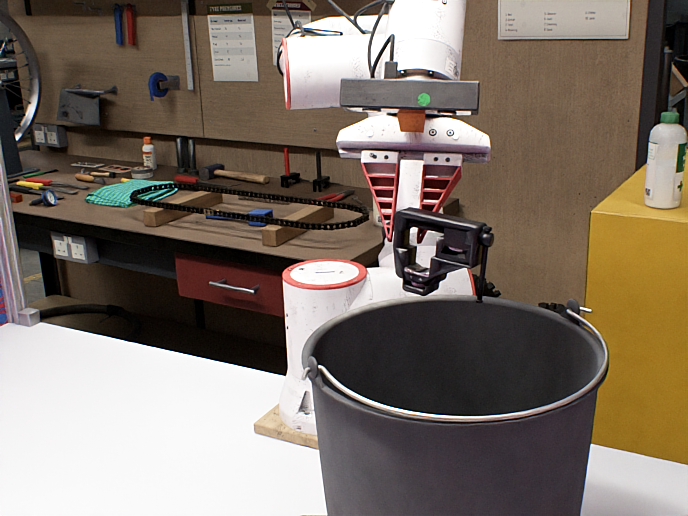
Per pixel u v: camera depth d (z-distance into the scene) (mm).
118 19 3041
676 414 1739
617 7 2223
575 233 2472
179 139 3020
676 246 1640
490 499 741
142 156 3278
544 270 2556
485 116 2509
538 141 2448
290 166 2928
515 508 751
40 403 1332
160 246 2351
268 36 2772
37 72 3251
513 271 2610
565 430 749
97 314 3498
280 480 1109
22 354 1508
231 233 2336
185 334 3274
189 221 2462
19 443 1219
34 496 1093
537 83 2400
